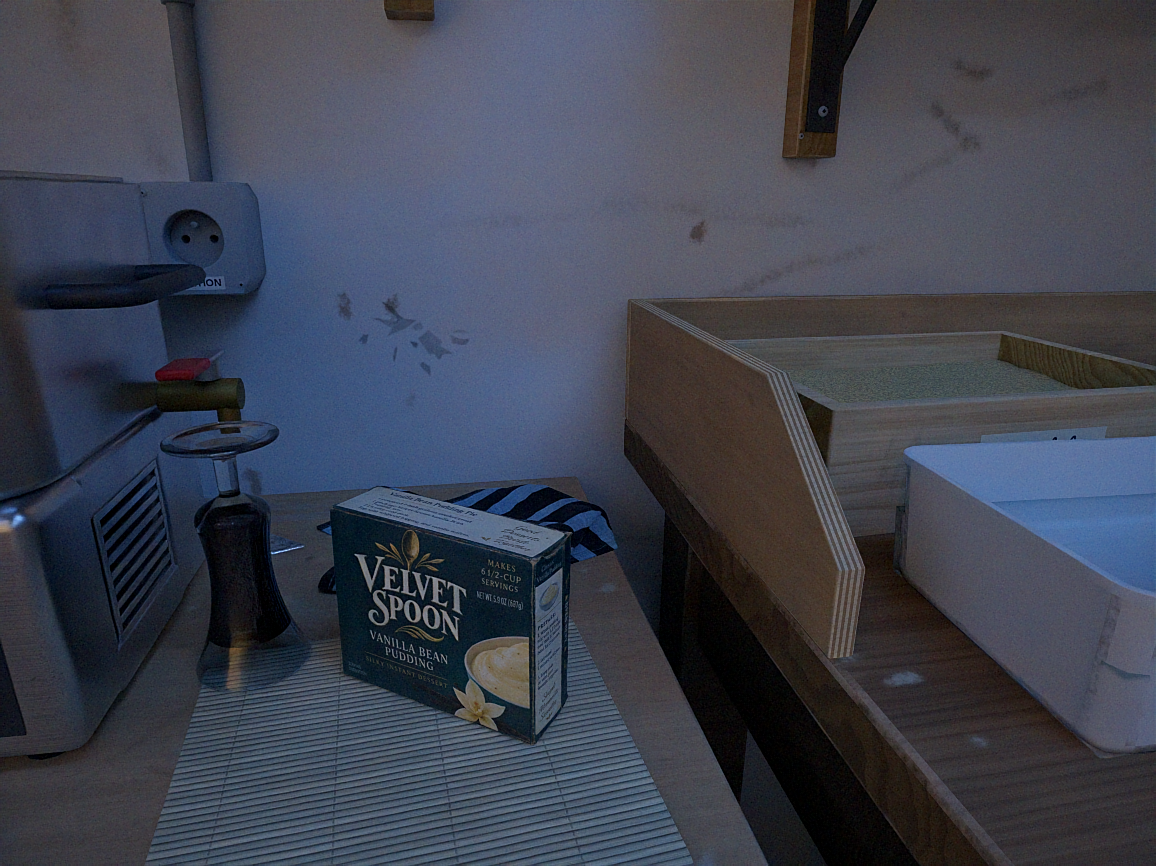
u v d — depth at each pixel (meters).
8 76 0.491
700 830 0.275
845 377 0.548
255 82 0.518
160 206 0.489
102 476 0.323
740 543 0.380
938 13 0.586
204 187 0.490
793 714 0.422
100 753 0.310
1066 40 0.611
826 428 0.382
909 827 0.244
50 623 0.278
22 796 0.287
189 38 0.489
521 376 0.618
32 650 0.278
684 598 0.579
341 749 0.310
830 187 0.614
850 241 0.632
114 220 0.346
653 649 0.386
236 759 0.304
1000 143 0.628
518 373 0.616
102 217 0.334
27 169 0.509
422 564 0.313
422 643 0.324
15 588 0.269
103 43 0.495
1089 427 0.413
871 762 0.266
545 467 0.646
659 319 0.504
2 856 0.260
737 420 0.376
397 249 0.570
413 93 0.538
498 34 0.536
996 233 0.653
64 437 0.292
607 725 0.325
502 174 0.566
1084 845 0.208
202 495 0.452
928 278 0.655
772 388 0.335
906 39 0.588
